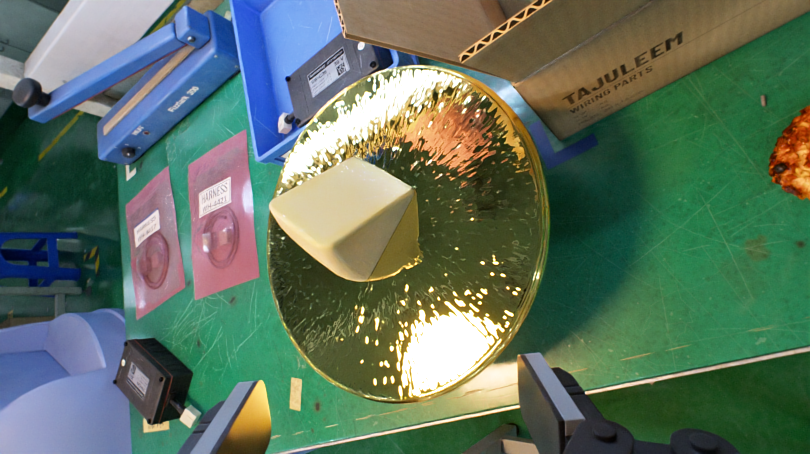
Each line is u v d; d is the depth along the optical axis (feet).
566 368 1.268
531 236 1.009
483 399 1.390
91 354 2.723
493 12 1.235
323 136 1.424
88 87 2.272
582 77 1.047
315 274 1.365
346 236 1.081
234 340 2.091
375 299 1.226
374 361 1.201
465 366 1.056
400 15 0.853
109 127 2.643
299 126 1.779
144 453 2.378
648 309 1.175
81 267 9.127
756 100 1.106
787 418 2.936
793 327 1.013
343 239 1.077
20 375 2.707
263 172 2.135
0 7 8.664
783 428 2.941
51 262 8.813
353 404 1.663
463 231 1.105
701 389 3.209
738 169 1.108
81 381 2.496
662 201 1.190
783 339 1.019
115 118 2.614
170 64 2.333
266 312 1.994
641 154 1.234
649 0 0.844
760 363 3.048
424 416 1.495
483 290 1.055
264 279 2.030
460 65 0.912
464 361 1.058
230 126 2.336
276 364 1.916
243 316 2.078
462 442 4.147
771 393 2.996
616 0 0.709
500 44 0.610
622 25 0.903
